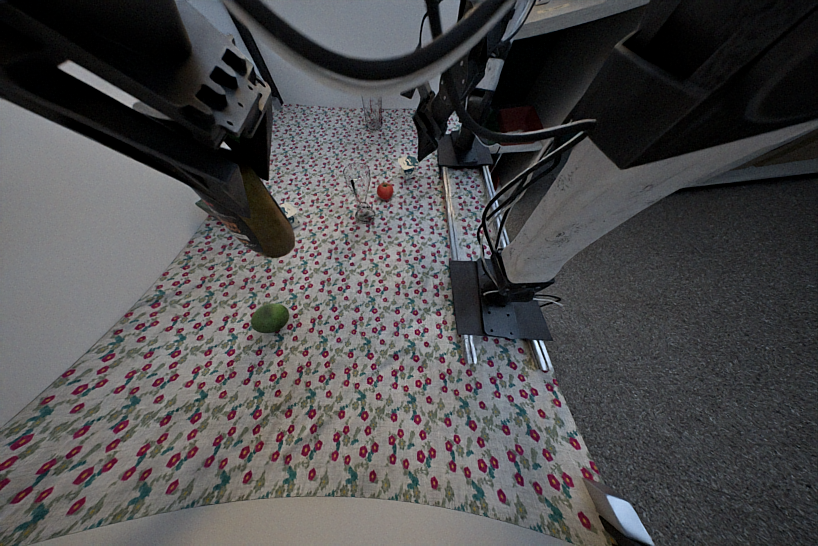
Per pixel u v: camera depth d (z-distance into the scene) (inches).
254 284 18.73
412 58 2.65
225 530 10.74
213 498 12.42
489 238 10.44
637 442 38.79
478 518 11.50
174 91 4.25
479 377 14.58
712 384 43.21
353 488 12.15
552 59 51.23
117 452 13.69
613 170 5.12
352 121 32.93
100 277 16.57
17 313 14.47
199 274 19.36
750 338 47.10
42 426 14.62
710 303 50.31
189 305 17.87
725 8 3.91
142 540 11.15
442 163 25.62
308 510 11.24
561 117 45.51
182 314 17.50
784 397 42.91
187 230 21.14
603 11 33.32
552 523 11.74
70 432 14.35
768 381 43.87
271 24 2.40
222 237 21.52
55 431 14.45
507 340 15.80
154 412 14.41
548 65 52.10
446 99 15.34
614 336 46.69
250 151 7.41
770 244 56.89
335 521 10.61
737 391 42.92
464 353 15.10
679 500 36.37
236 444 13.31
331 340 16.05
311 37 29.13
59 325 15.48
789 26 3.41
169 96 4.18
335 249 20.56
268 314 14.10
